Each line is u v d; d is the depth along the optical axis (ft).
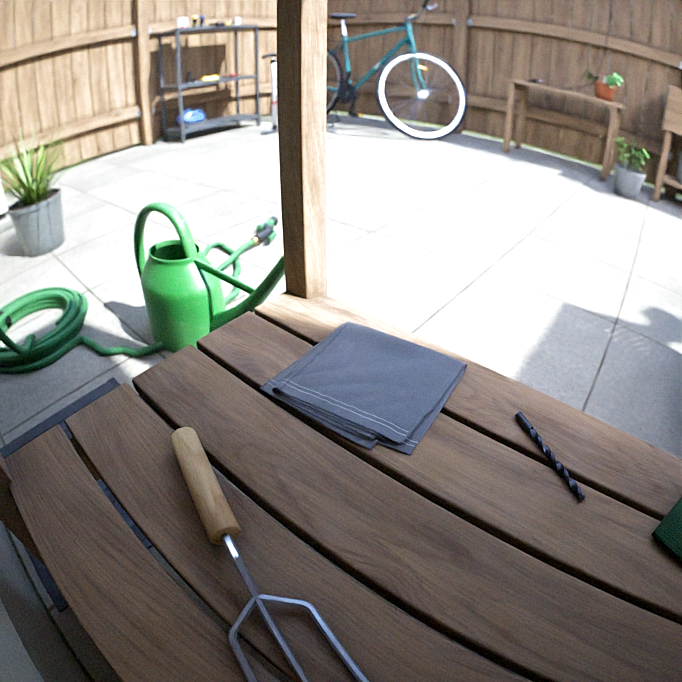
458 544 1.013
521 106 8.785
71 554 0.900
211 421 1.356
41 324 3.158
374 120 11.754
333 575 0.946
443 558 0.981
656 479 1.118
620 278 4.005
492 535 1.069
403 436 1.296
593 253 4.483
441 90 10.224
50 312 3.314
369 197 5.619
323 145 1.662
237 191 5.878
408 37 8.524
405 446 1.284
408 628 0.828
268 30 10.988
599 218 5.572
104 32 7.303
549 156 9.116
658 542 0.930
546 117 8.835
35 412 2.331
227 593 0.886
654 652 0.659
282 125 1.589
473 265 4.053
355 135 9.521
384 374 1.521
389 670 0.740
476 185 6.357
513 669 0.741
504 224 5.012
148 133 9.513
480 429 1.366
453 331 3.162
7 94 6.278
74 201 6.089
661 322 3.334
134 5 7.529
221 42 10.052
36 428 2.207
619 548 0.942
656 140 7.391
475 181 6.550
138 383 1.487
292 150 1.619
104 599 0.815
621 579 0.861
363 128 10.429
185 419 1.356
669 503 1.033
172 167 7.369
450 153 8.245
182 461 1.130
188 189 6.079
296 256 1.885
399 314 3.333
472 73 9.548
